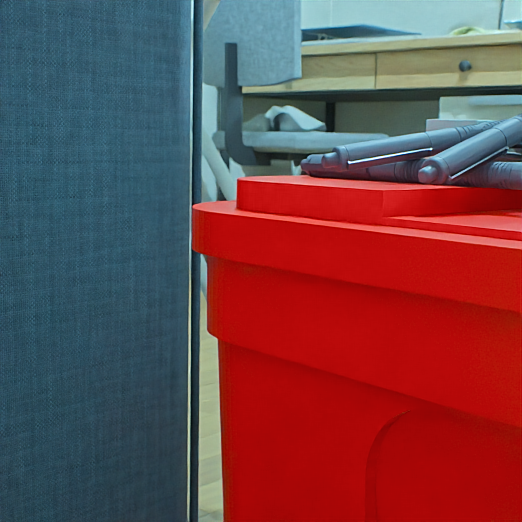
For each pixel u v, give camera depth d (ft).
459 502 1.056
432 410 1.071
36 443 1.761
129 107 1.836
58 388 1.785
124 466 1.933
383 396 1.101
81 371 1.821
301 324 1.178
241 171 11.041
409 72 8.721
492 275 0.920
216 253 1.266
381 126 11.567
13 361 1.703
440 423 1.064
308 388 1.204
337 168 1.264
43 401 1.762
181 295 2.010
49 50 1.685
